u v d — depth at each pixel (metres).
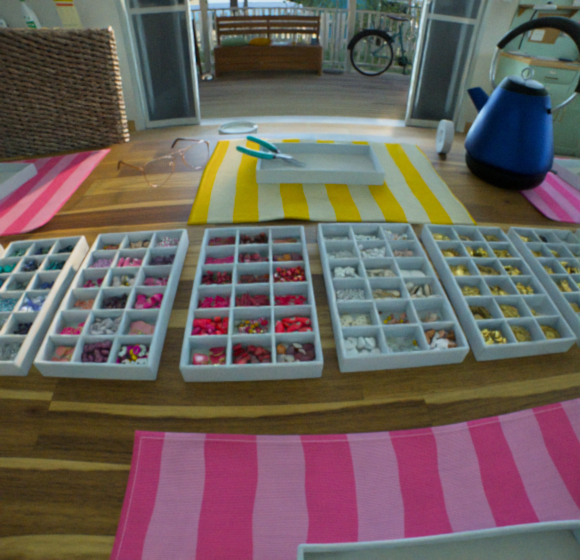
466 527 0.224
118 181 0.598
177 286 0.405
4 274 0.382
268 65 4.476
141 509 0.229
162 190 0.568
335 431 0.286
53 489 0.233
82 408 0.287
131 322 0.358
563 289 0.397
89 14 2.210
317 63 4.503
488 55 2.593
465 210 0.542
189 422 0.287
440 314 0.378
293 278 0.399
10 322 0.332
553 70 2.295
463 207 0.547
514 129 0.533
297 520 0.232
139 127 2.897
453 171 0.659
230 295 0.387
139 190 0.570
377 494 0.246
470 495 0.241
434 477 0.254
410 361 0.325
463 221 0.520
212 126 2.916
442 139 0.692
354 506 0.240
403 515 0.234
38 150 0.755
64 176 0.623
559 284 0.410
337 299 0.386
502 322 0.353
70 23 2.179
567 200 0.611
